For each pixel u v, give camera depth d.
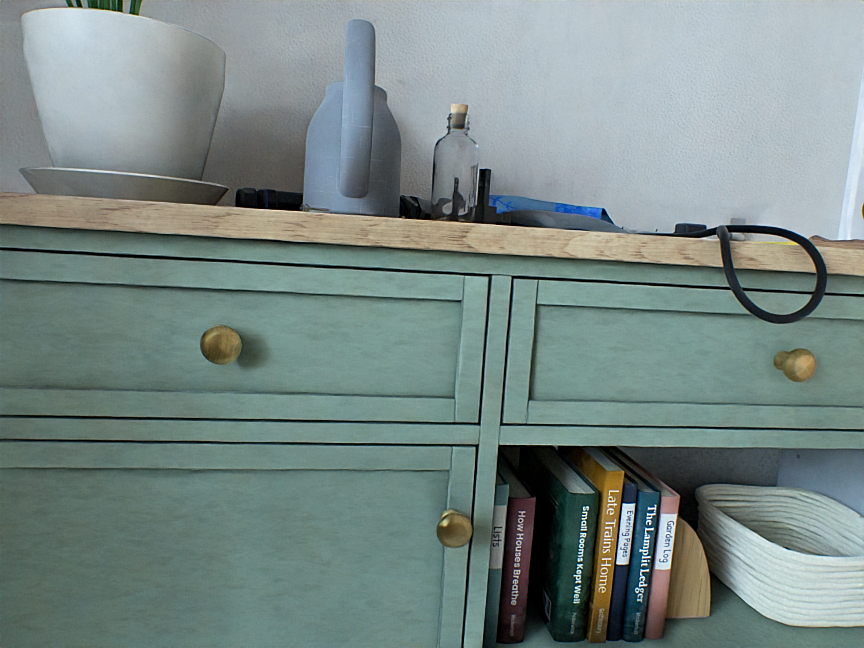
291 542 0.548
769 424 0.593
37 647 0.529
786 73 0.915
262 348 0.520
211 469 0.529
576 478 0.673
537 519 0.712
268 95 0.815
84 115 0.535
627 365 0.571
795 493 0.877
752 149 0.924
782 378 0.596
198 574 0.540
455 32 0.838
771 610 0.707
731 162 0.922
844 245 0.750
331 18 0.812
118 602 0.533
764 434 0.594
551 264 0.539
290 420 0.531
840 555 0.813
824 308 0.584
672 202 0.917
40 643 0.528
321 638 0.565
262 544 0.545
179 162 0.584
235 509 0.537
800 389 0.601
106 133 0.542
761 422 0.592
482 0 0.837
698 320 0.575
